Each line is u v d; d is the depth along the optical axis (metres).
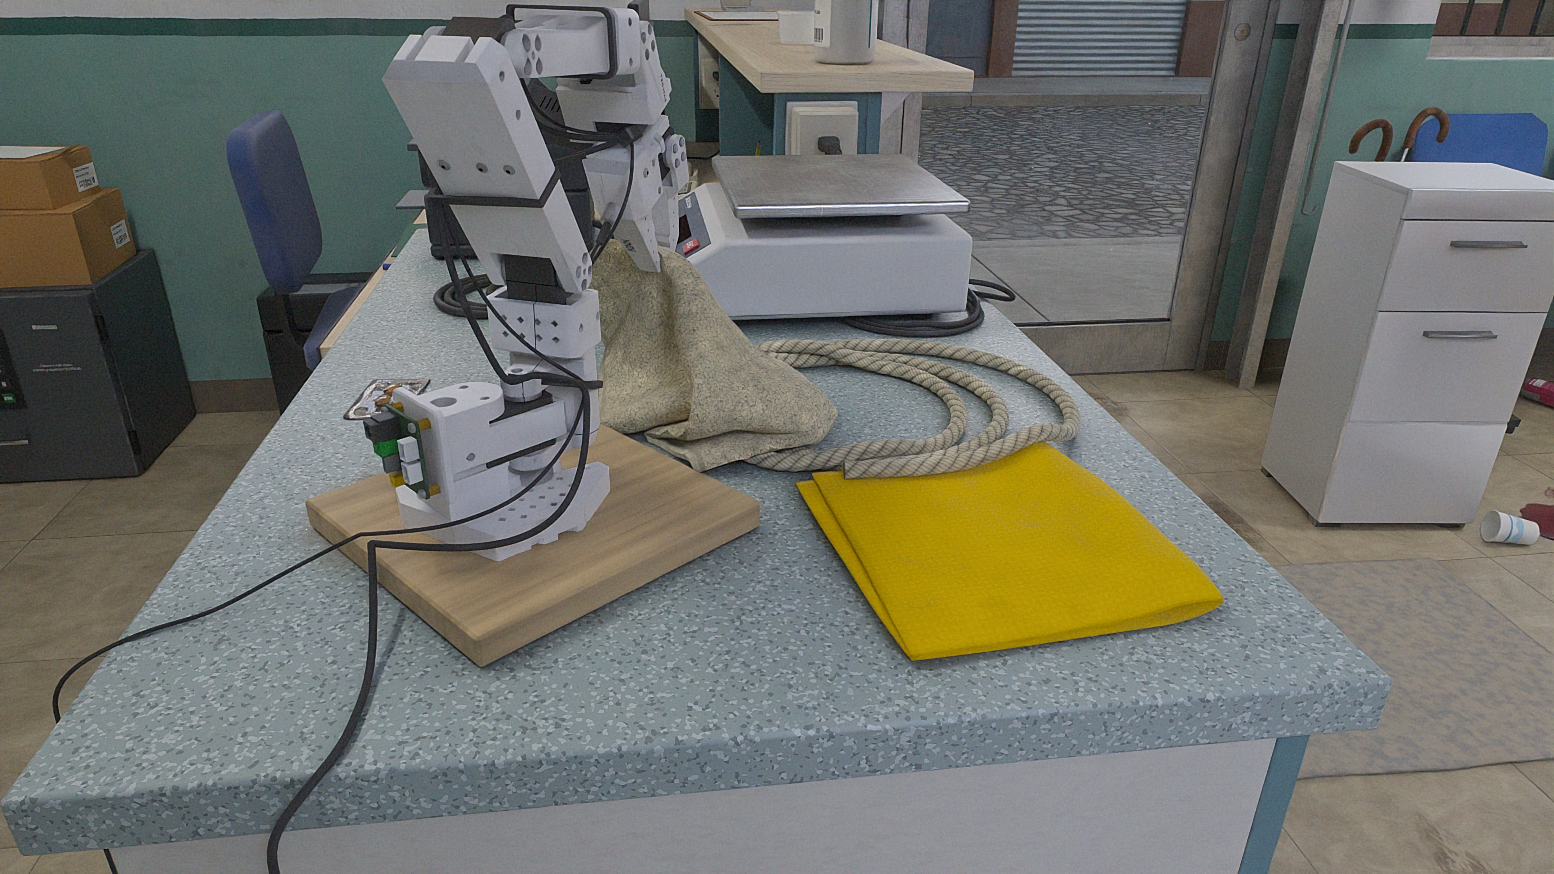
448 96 0.437
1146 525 0.551
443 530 0.524
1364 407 2.223
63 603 2.036
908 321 0.912
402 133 2.632
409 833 0.428
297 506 0.596
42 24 2.418
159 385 2.645
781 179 0.934
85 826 0.397
